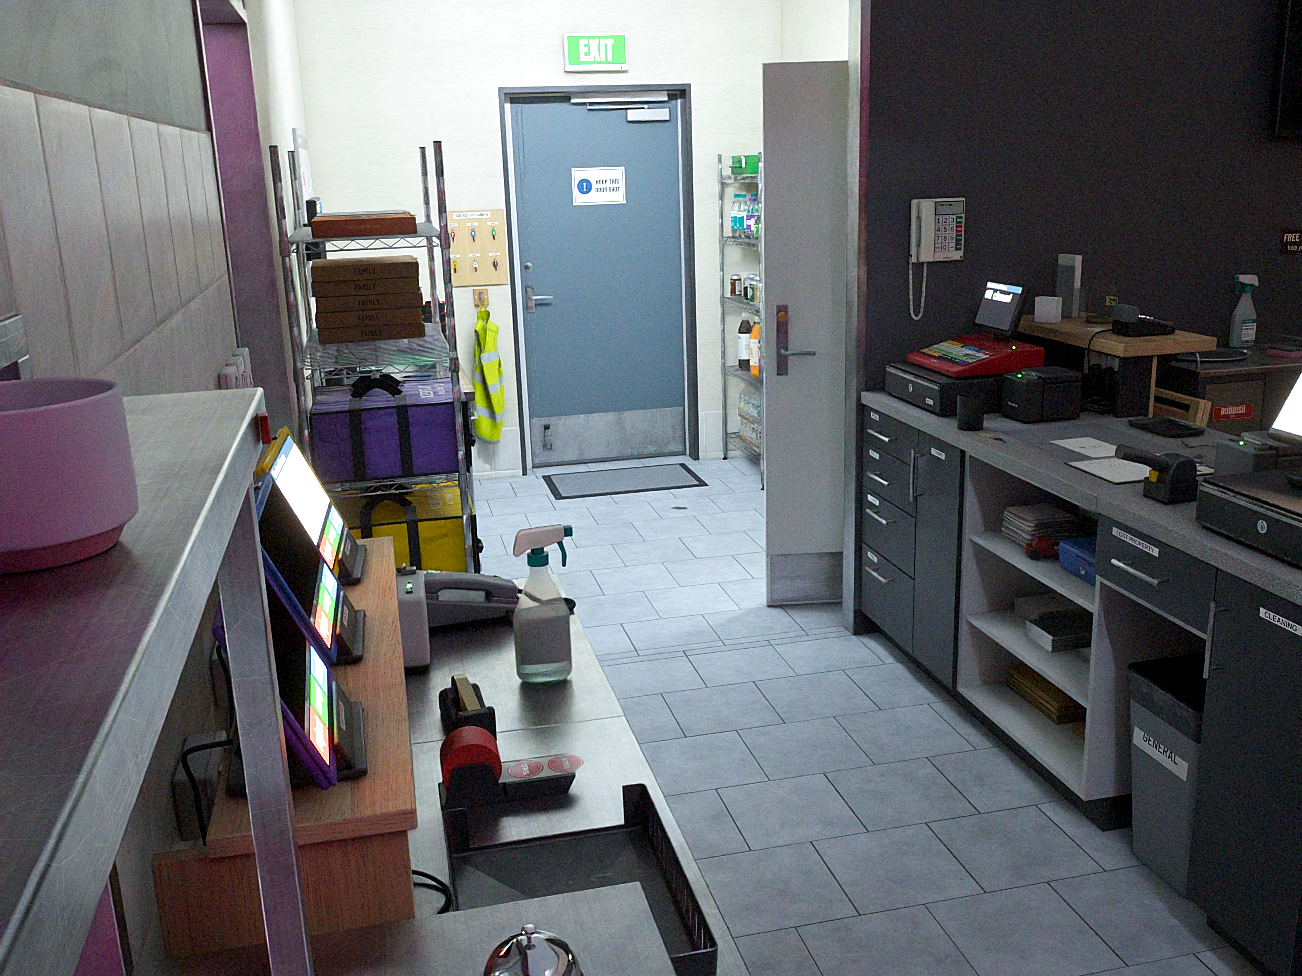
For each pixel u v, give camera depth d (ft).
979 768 11.363
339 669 4.609
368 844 3.619
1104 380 12.674
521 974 3.074
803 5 20.496
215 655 5.251
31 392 1.735
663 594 16.204
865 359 13.747
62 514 1.551
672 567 17.268
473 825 5.095
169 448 2.269
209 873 3.526
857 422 13.920
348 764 3.757
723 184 22.140
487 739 5.287
